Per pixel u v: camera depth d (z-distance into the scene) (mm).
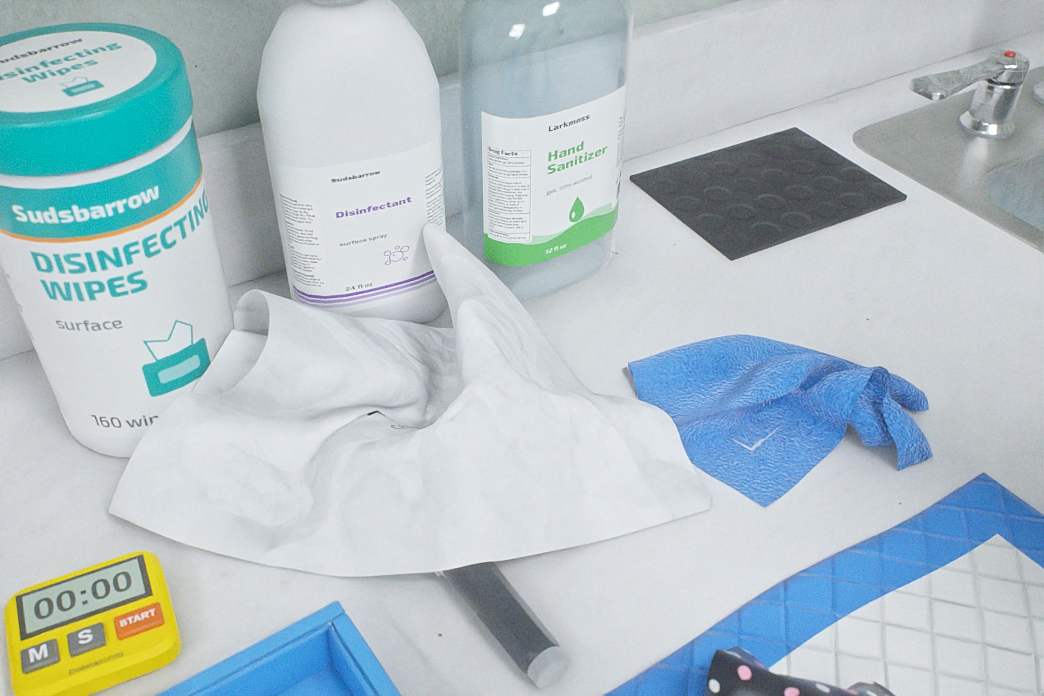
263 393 495
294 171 536
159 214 463
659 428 535
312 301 592
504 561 492
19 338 601
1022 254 697
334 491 500
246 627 462
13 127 411
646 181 761
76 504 518
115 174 438
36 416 567
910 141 816
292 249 573
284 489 522
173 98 448
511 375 490
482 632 461
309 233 561
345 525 490
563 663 434
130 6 556
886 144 811
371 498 483
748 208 733
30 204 436
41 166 422
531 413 487
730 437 558
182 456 506
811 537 504
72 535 502
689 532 506
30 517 511
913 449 537
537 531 483
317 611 433
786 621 463
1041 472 540
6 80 441
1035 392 588
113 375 501
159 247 472
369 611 469
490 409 478
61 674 424
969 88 896
